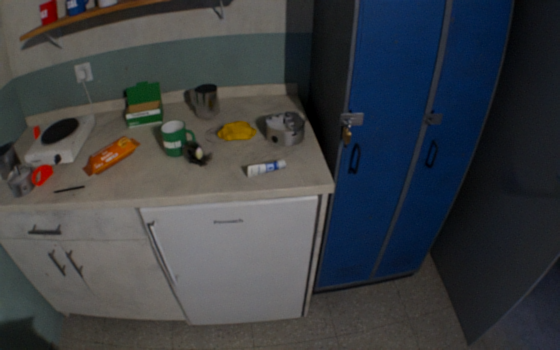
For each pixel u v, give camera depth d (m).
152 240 0.954
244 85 1.281
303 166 0.947
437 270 1.675
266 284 1.191
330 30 0.948
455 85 0.902
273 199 0.922
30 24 0.887
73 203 0.788
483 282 1.220
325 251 1.326
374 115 0.939
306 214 0.971
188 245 0.989
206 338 1.356
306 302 1.376
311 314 1.489
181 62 1.182
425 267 1.699
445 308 1.467
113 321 1.354
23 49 0.944
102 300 1.166
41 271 1.005
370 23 0.754
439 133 1.018
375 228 1.283
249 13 1.103
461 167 1.143
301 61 1.260
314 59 1.195
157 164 0.939
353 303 1.536
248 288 1.194
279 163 0.914
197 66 1.205
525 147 0.961
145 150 0.997
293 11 1.121
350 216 1.209
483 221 1.259
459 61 0.847
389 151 1.036
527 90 0.907
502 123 1.094
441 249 1.639
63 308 1.208
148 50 1.120
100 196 0.815
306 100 1.378
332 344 1.353
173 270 1.065
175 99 1.261
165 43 1.118
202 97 1.103
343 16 0.812
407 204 1.222
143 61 1.144
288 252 1.078
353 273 1.477
